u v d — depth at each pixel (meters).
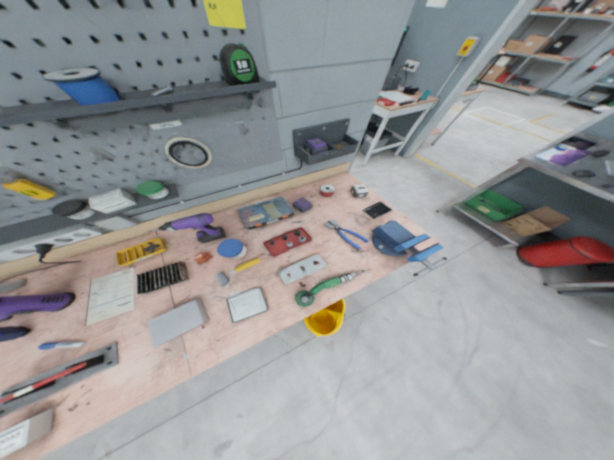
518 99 3.878
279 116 0.536
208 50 0.338
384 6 0.404
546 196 1.546
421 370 1.120
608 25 3.124
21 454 0.388
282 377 1.093
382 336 1.227
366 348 1.185
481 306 1.349
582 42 3.388
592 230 1.438
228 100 0.428
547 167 1.065
